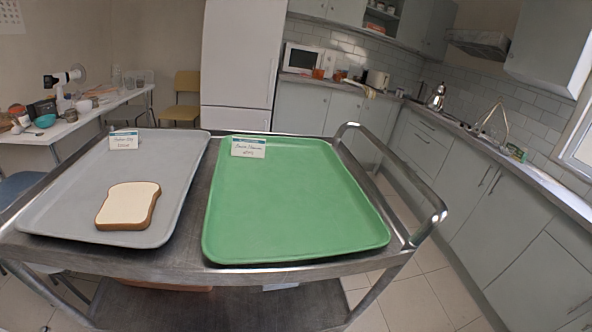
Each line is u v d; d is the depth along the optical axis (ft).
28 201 0.657
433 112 5.277
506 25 3.897
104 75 4.882
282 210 1.220
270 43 4.484
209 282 0.761
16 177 1.893
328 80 5.881
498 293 2.796
